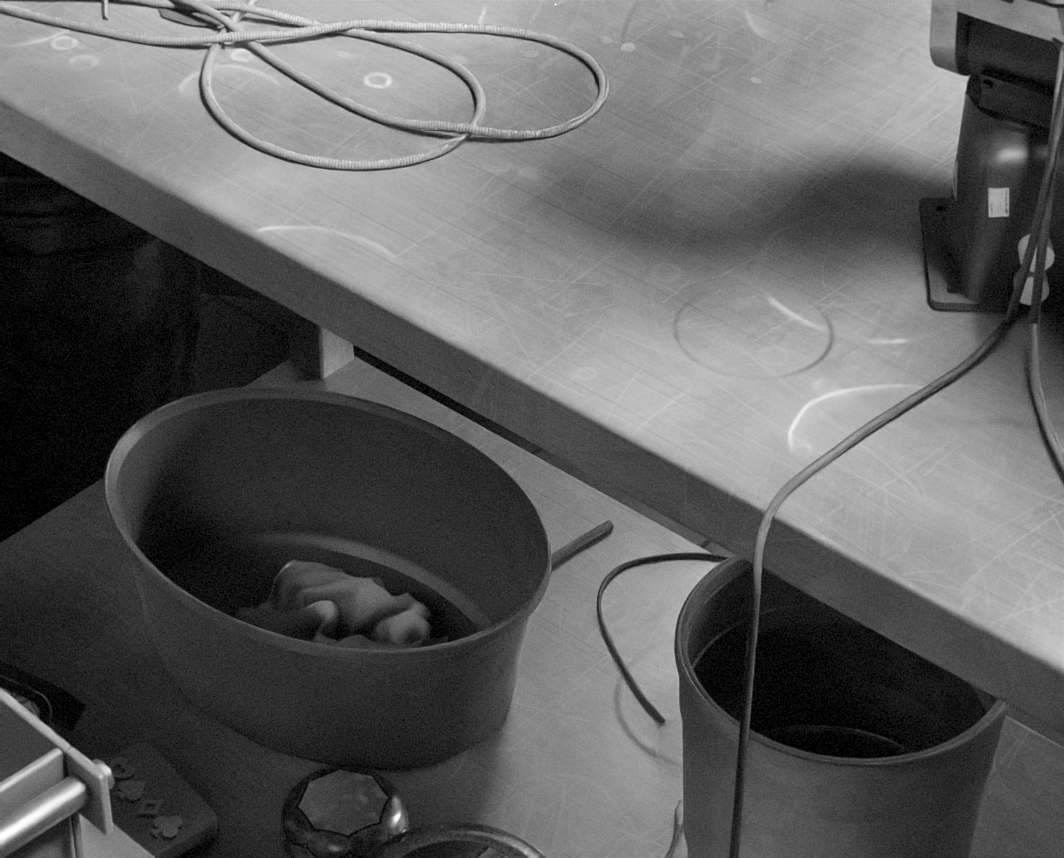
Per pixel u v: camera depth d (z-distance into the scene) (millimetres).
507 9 1570
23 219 2221
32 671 2100
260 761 2029
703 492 1258
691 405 1290
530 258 1381
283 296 1405
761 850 1631
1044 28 1268
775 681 1771
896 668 1754
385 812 1936
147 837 1940
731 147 1461
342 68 1519
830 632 1753
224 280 2671
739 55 1534
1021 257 1317
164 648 2066
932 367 1314
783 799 1591
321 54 1530
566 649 2125
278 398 2146
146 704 2074
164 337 2362
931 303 1349
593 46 1540
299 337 2378
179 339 2385
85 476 2414
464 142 1462
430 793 2006
